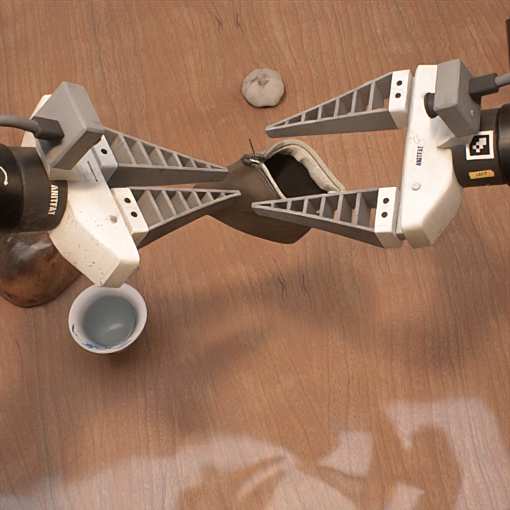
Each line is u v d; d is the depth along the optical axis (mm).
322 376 1045
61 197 579
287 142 740
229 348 1066
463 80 609
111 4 1296
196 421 1032
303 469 1001
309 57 1235
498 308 1066
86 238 580
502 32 1232
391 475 993
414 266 1095
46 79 1247
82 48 1266
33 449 1030
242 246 1121
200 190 667
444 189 642
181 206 650
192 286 1103
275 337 1068
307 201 693
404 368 1043
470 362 1041
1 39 1282
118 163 631
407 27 1246
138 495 1001
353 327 1067
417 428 1013
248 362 1057
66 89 546
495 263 1090
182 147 1187
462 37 1233
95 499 1002
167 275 1111
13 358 1078
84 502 1001
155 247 1128
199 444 1020
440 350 1049
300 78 1221
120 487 1006
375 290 1085
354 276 1095
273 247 1118
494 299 1071
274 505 987
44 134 533
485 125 641
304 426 1022
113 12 1290
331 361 1052
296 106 1203
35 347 1082
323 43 1244
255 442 1017
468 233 1109
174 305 1094
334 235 1120
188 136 1194
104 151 630
